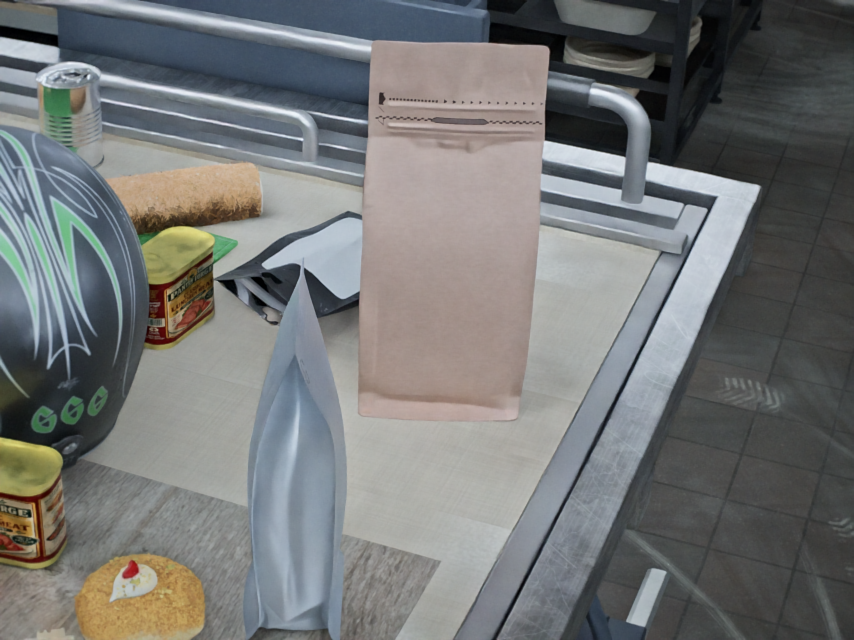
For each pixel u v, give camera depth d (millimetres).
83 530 1317
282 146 1989
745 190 1893
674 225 1852
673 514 2847
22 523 1244
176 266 1539
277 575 1186
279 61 2062
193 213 1758
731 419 3114
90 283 1290
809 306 3508
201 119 2014
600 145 3928
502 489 1397
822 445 3051
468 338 1451
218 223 1780
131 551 1297
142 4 1981
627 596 2650
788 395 3197
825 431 3093
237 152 1904
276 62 2065
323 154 1973
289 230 1782
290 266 1622
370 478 1402
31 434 1319
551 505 1371
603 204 1871
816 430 3094
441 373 1472
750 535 2804
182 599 1199
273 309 1636
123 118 1964
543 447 1454
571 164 1931
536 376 1554
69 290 1277
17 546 1257
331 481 1147
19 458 1262
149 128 1942
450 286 1422
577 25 3874
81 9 2008
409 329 1445
